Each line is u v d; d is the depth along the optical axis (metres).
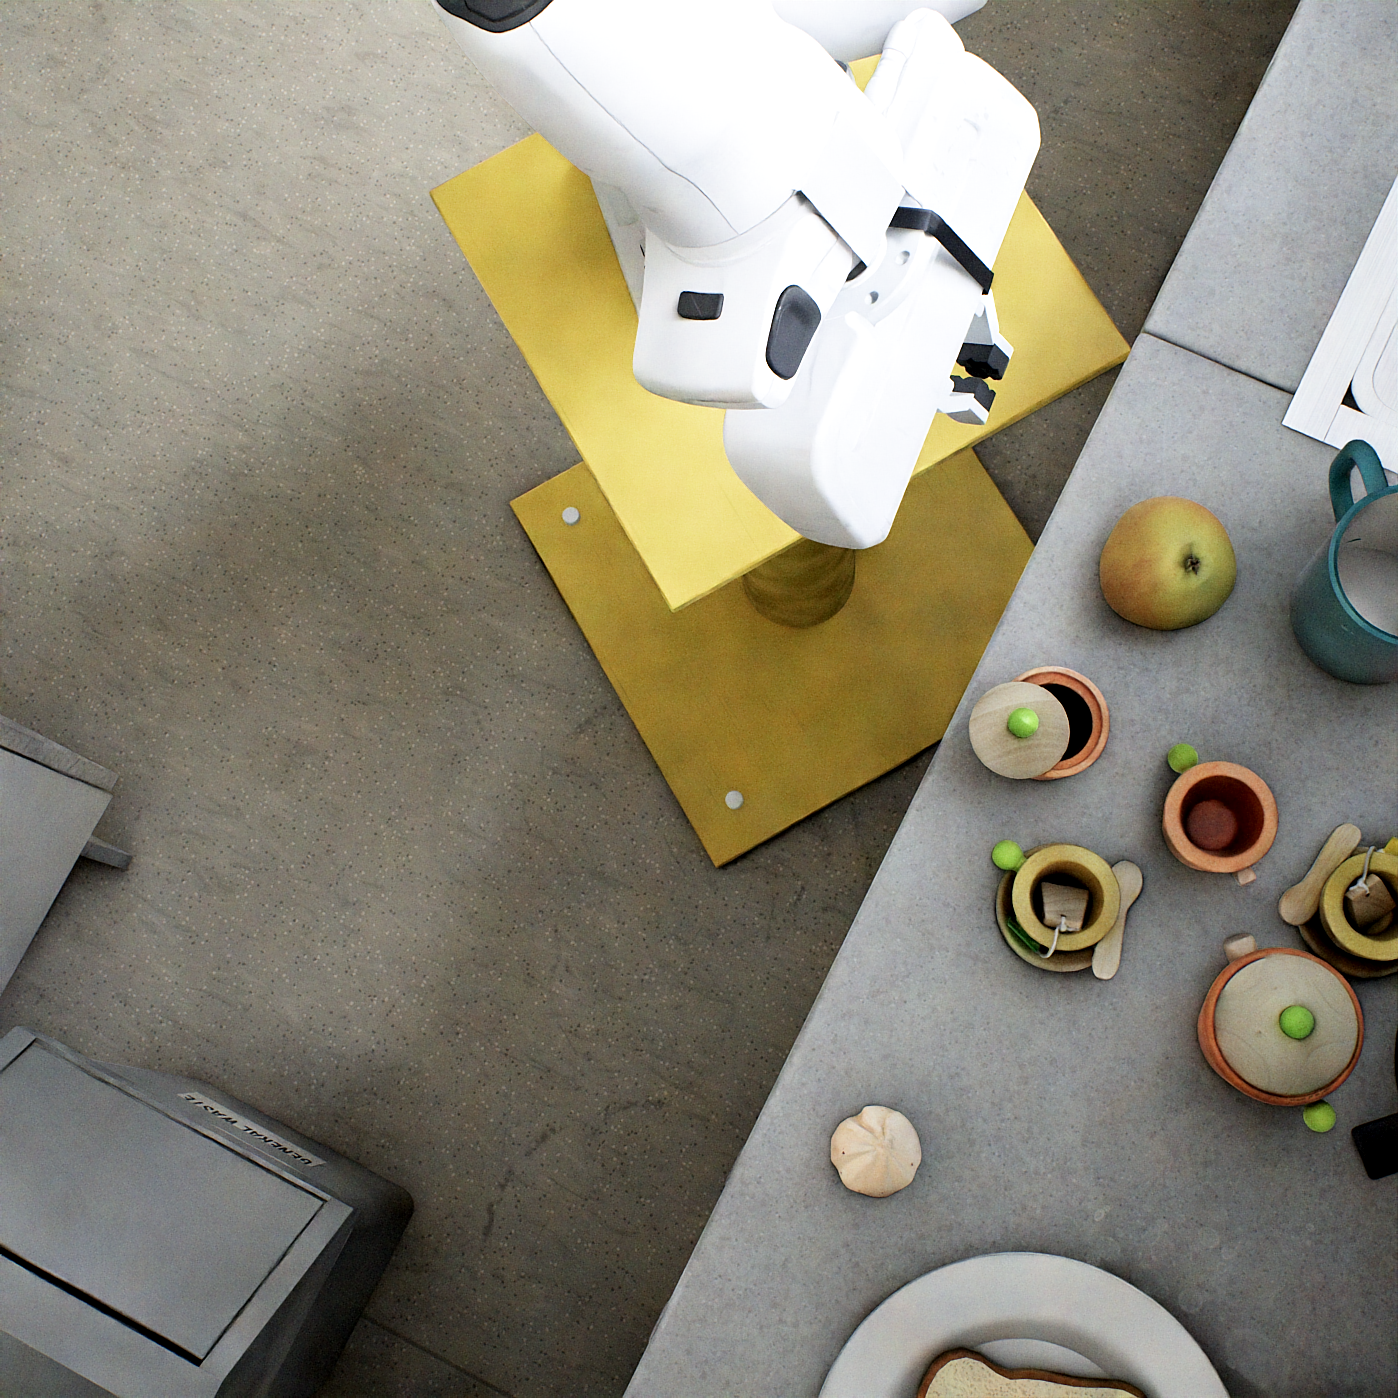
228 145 2.099
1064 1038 0.947
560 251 1.234
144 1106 1.481
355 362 2.031
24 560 2.012
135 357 2.053
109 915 1.922
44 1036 1.527
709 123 0.607
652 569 1.183
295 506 2.001
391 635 1.962
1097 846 0.966
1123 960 0.953
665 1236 1.812
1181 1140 0.932
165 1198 1.419
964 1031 0.952
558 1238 1.819
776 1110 0.951
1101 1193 0.930
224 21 2.133
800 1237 0.936
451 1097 1.856
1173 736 0.976
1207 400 1.013
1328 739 0.969
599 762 1.916
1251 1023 0.863
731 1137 1.827
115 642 1.984
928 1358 0.908
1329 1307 0.911
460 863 1.905
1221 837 0.953
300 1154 1.672
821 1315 0.928
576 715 1.929
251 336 2.047
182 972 1.903
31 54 2.143
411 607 1.967
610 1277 1.808
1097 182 2.010
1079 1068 0.944
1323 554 0.908
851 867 1.874
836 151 0.643
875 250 0.670
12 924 1.746
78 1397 1.329
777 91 0.622
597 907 1.885
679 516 1.189
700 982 1.861
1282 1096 0.868
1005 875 0.955
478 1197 1.833
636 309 1.217
